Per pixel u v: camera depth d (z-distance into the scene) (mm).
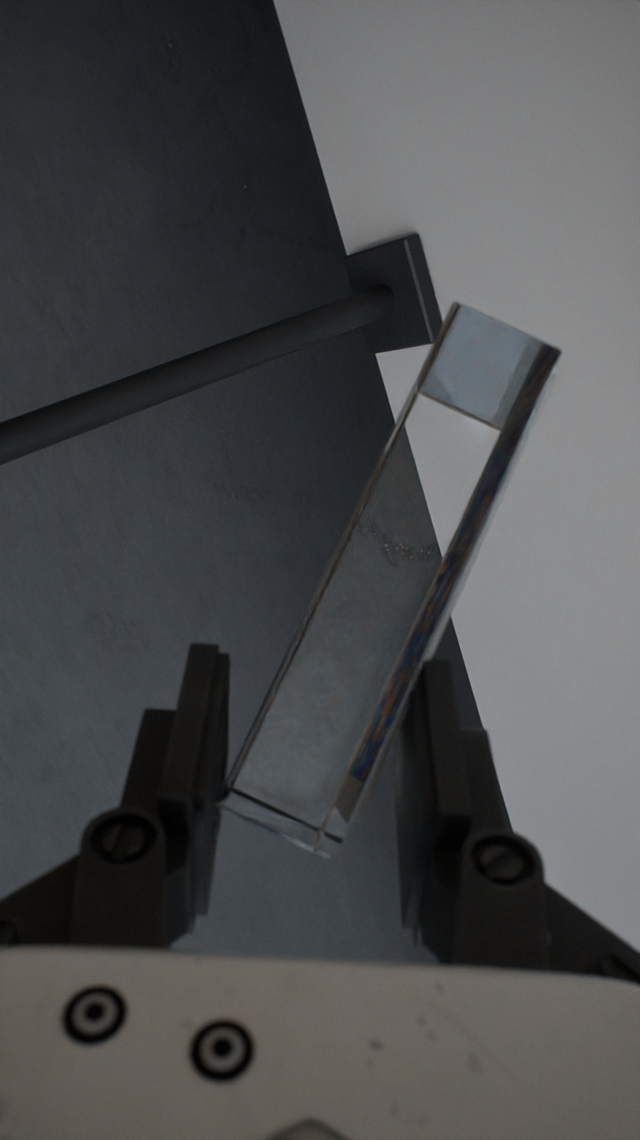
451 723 160
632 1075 100
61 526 633
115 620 660
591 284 466
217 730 159
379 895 813
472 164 491
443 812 144
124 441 654
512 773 693
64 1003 102
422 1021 103
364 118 535
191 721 157
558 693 615
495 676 660
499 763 701
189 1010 102
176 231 663
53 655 637
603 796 624
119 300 644
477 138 481
